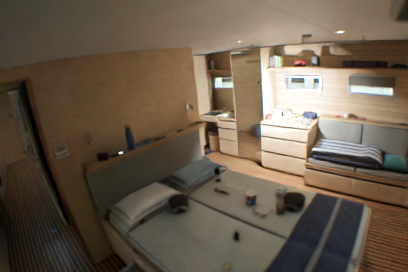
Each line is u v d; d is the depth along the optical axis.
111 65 1.885
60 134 1.618
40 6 0.449
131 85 2.073
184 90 2.603
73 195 1.742
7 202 3.060
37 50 0.978
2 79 1.223
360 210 1.520
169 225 1.705
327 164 2.675
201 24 1.159
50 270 1.792
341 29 1.558
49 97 1.515
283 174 3.369
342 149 2.619
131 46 1.684
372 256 1.619
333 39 2.513
